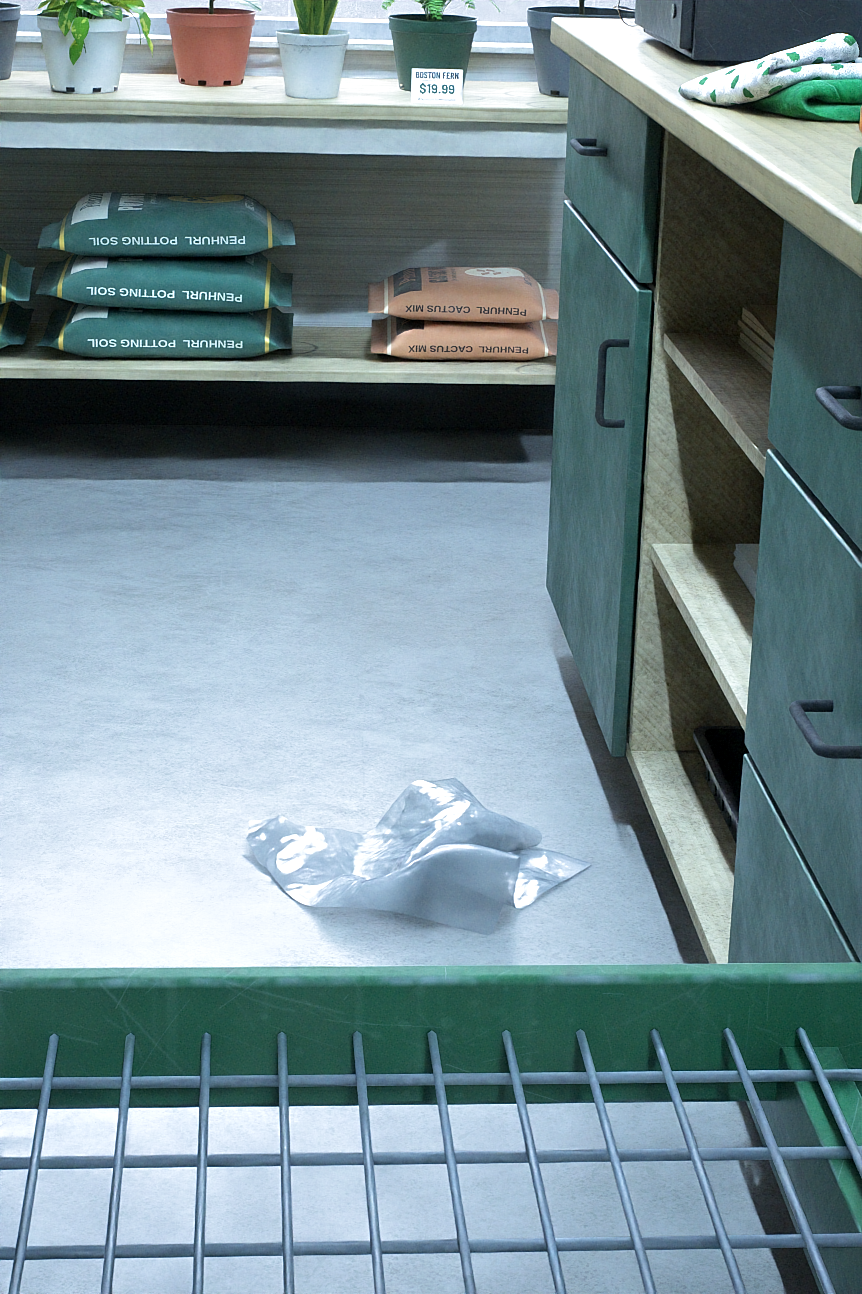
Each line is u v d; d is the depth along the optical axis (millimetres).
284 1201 697
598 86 3068
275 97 4282
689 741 2922
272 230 4368
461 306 4454
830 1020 807
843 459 1805
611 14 4510
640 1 3010
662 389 2776
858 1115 767
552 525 3512
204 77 4409
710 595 2650
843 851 1801
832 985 803
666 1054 807
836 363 1827
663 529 2831
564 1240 687
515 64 4713
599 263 3054
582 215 3270
